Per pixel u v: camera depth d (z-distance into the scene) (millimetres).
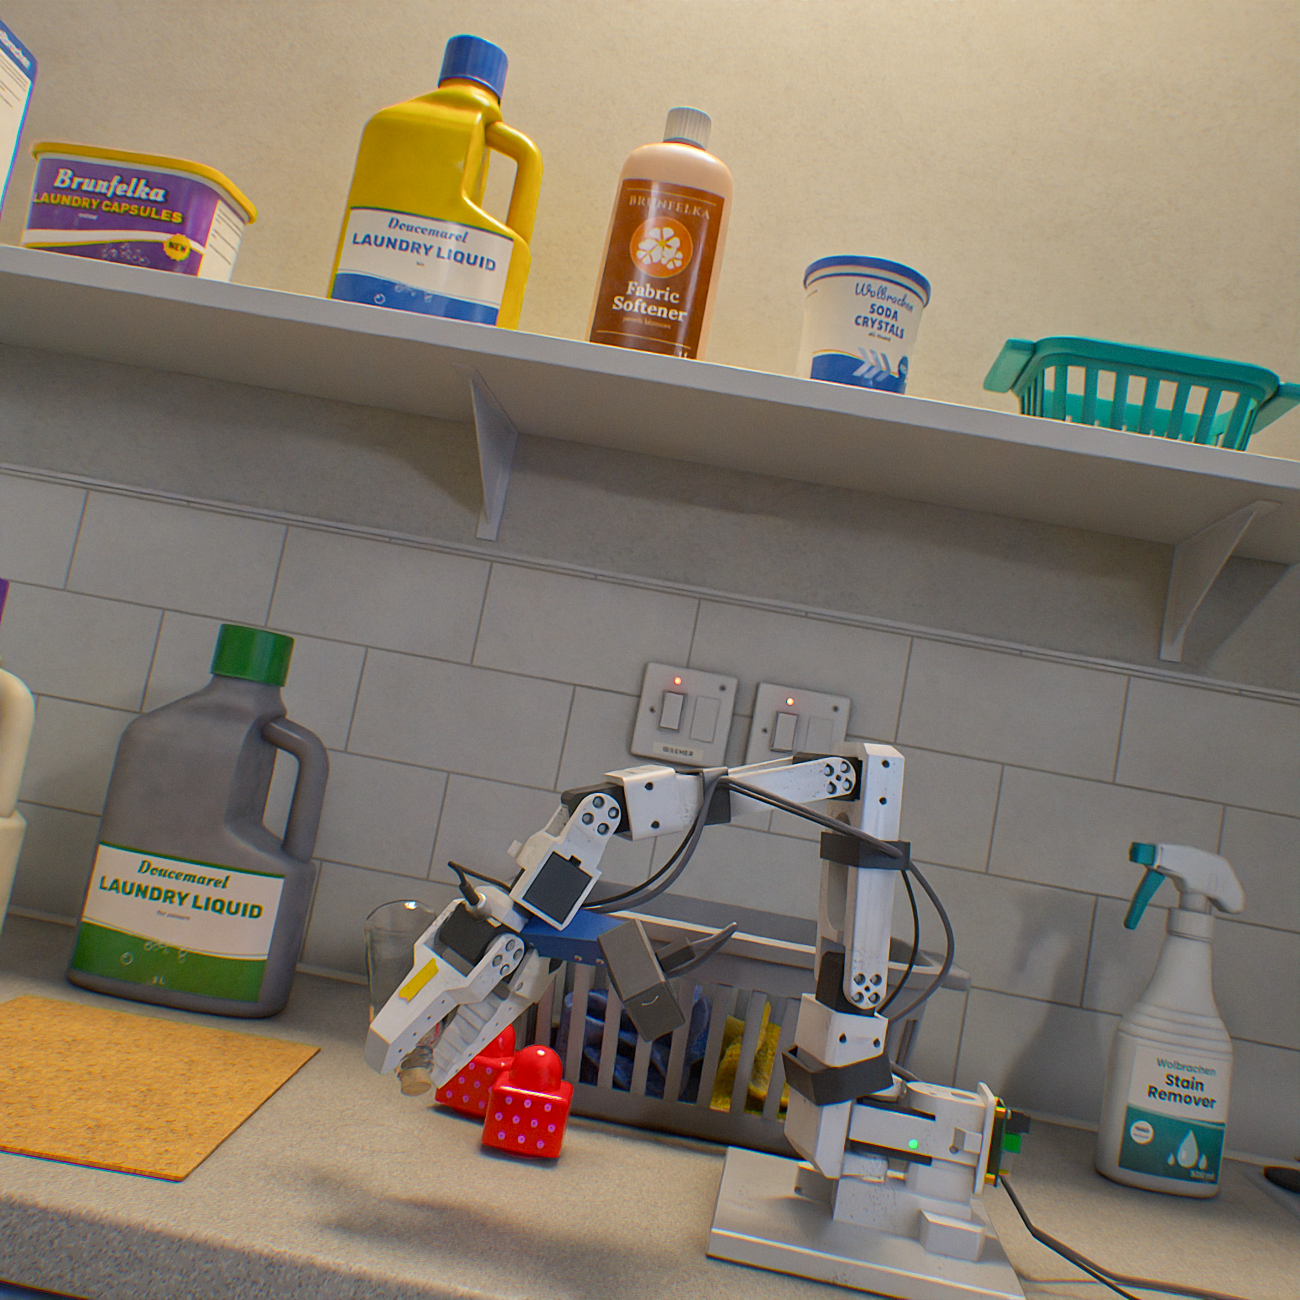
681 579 1232
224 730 991
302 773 1016
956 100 1277
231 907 971
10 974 975
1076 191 1261
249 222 1204
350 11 1316
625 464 1247
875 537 1229
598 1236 664
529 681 1216
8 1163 615
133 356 1241
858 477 1184
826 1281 657
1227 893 1003
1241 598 1207
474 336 1018
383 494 1254
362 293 1103
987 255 1257
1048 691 1195
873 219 1266
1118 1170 969
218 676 1013
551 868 663
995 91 1277
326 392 1240
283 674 1031
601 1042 905
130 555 1247
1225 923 1163
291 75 1310
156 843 974
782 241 1268
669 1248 666
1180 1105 970
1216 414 1161
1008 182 1265
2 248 1044
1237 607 1207
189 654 1233
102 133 1311
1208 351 1237
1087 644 1208
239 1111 747
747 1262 661
